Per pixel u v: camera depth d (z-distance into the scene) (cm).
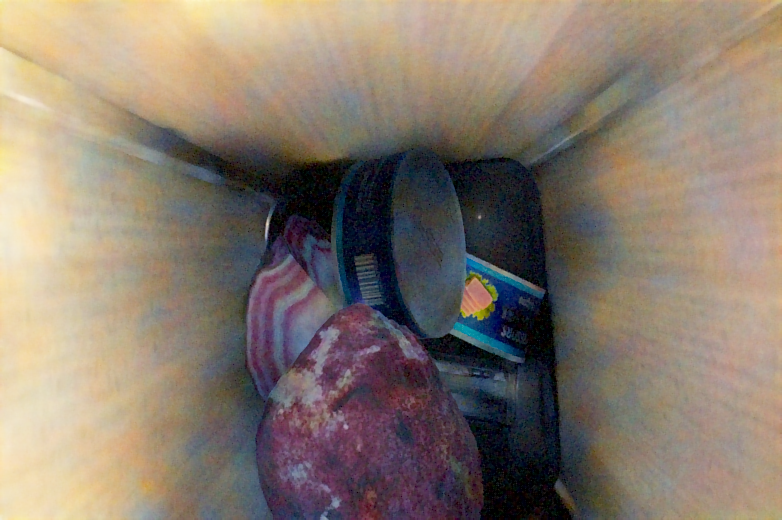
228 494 36.4
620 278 34.4
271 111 27.2
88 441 21.2
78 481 20.3
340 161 43.9
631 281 32.8
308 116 29.0
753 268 21.2
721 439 24.3
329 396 34.4
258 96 24.5
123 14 15.5
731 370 23.2
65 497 19.4
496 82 27.1
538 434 54.5
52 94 18.8
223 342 37.7
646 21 21.4
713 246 23.8
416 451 35.6
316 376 35.2
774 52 18.9
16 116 18.4
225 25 17.0
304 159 41.1
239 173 41.0
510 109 33.4
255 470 42.8
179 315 30.8
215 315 36.6
